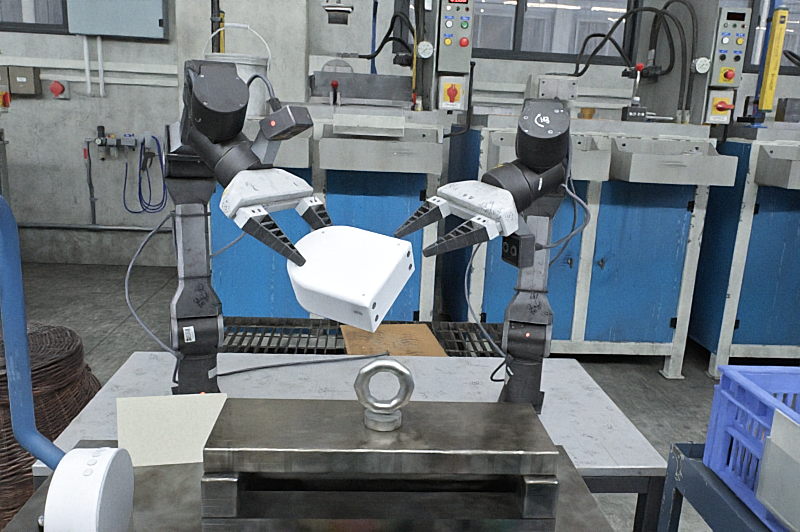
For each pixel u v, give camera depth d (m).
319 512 0.560
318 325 2.618
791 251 2.772
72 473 0.589
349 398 1.162
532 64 4.197
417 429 0.591
